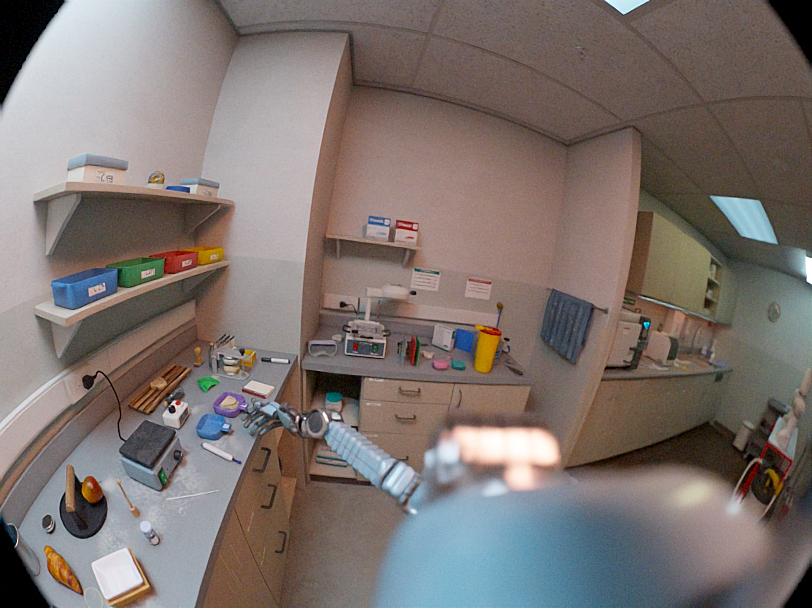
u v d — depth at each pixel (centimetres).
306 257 123.4
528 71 107.3
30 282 19.5
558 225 199.4
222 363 105.4
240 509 56.6
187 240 102.1
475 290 201.1
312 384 163.7
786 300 143.2
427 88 149.5
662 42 45.6
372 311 190.2
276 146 105.5
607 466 201.8
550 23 67.3
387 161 169.9
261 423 70.9
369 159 167.7
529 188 188.7
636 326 167.0
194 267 86.3
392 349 169.7
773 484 50.6
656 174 161.8
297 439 142.8
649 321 169.0
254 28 79.6
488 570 5.5
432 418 155.1
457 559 6.5
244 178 106.3
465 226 188.8
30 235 17.1
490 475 14.0
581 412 159.7
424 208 181.5
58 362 31.1
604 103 108.9
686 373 194.7
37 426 17.6
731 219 147.5
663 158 132.6
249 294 120.0
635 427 196.3
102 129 33.7
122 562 17.8
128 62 30.2
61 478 20.9
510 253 198.8
